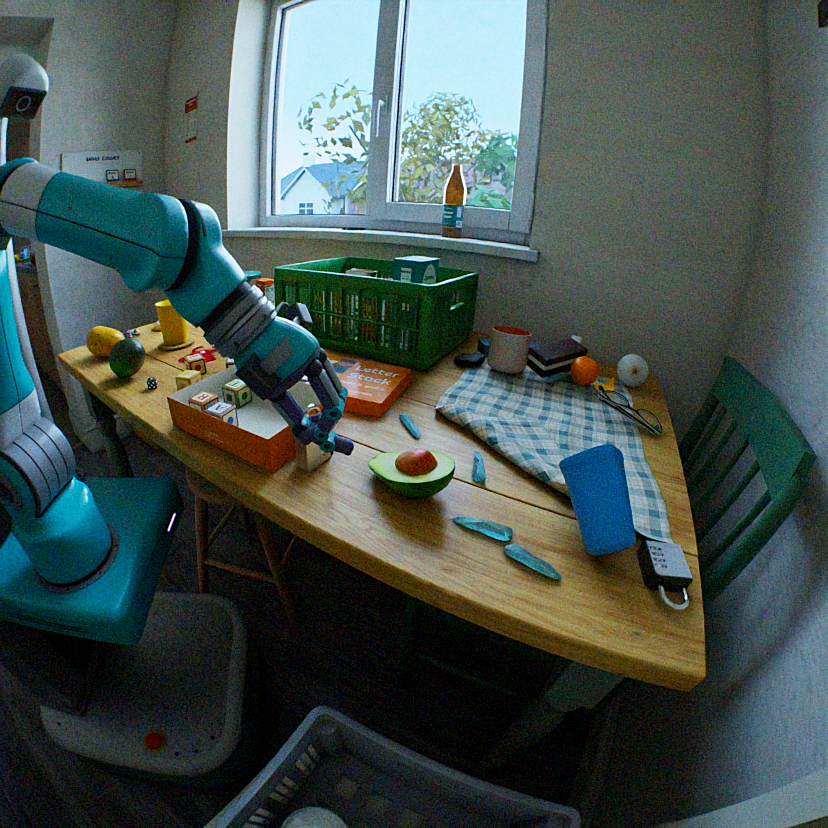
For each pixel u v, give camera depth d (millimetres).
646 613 278
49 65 738
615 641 257
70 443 1554
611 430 580
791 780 123
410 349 784
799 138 377
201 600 738
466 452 506
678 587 293
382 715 742
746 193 598
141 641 608
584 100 695
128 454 1553
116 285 1454
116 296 1470
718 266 697
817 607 230
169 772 390
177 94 1254
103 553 397
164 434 485
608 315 874
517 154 946
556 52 668
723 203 637
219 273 251
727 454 628
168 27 1094
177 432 493
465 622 602
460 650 921
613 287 843
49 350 1685
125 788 426
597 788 465
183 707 508
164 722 469
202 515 881
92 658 522
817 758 114
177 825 394
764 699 238
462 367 783
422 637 955
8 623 330
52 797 312
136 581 401
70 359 709
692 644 242
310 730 280
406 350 789
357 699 776
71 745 350
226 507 1348
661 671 230
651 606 285
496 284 986
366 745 292
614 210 773
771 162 515
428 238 985
